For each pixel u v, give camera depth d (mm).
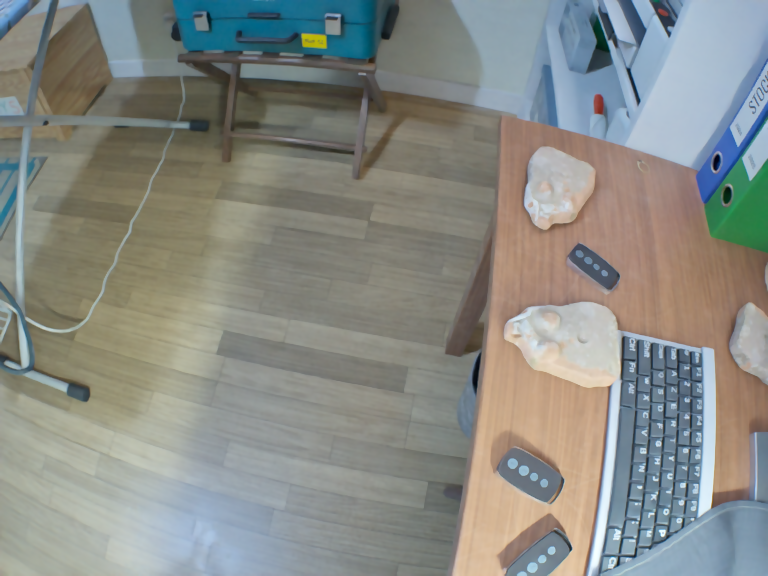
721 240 572
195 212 1482
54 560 966
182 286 1361
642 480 415
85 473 1094
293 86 1768
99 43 1650
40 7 1465
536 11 1328
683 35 464
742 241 563
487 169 1587
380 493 1118
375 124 1671
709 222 578
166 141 1633
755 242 556
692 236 572
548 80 1358
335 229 1459
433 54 1582
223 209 1488
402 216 1486
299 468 1141
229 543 1045
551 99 1312
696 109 556
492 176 1573
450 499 1113
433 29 1487
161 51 1713
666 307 520
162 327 1300
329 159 1588
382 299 1356
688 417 443
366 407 1218
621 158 630
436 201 1516
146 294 1346
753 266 555
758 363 457
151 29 1610
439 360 1279
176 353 1267
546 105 1312
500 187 592
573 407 465
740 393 468
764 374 459
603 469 431
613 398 461
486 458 442
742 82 483
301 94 1745
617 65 707
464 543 404
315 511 1093
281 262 1403
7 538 970
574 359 459
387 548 1055
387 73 1684
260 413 1202
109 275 1373
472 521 414
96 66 1690
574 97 1146
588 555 394
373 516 1092
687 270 546
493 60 1548
